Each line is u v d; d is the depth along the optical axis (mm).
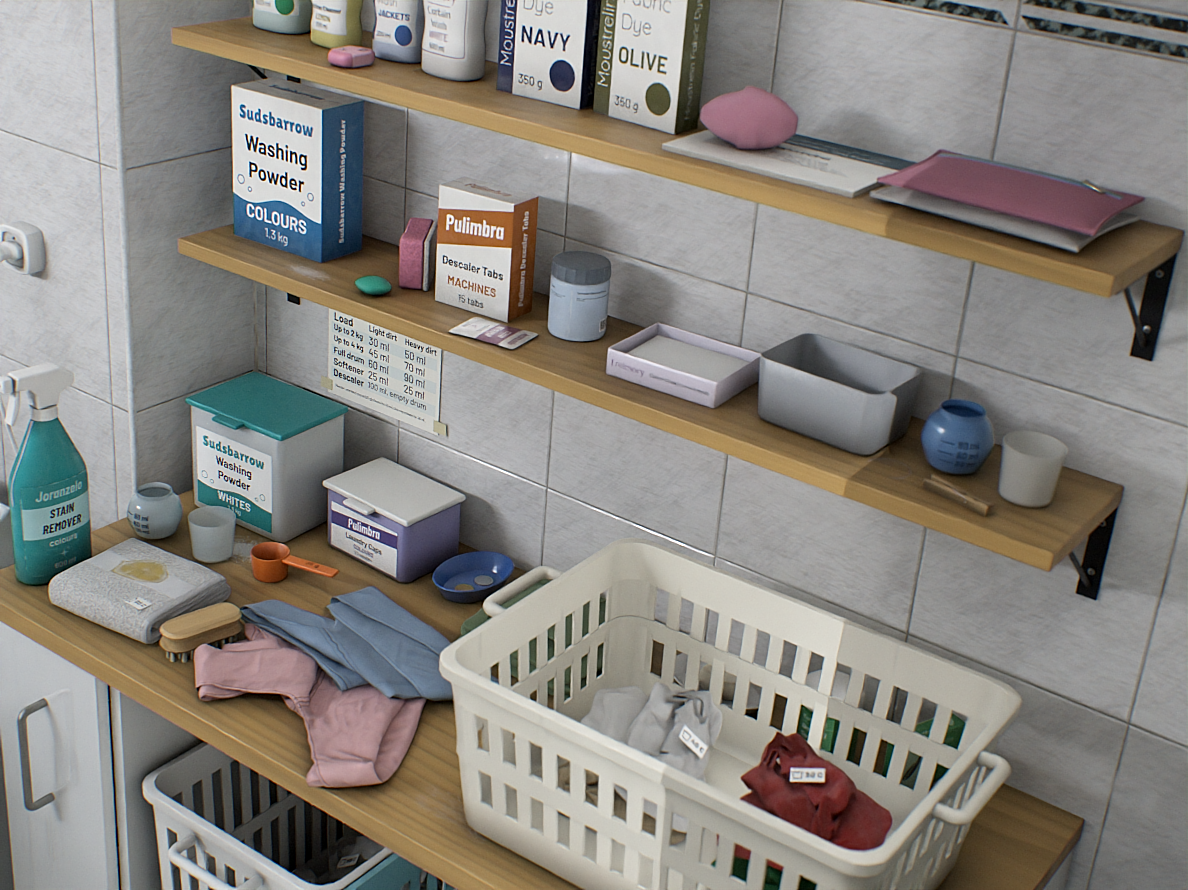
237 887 1833
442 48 1779
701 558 1936
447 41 1773
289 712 1788
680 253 1824
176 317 2162
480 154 1953
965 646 1756
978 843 1676
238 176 2024
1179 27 1437
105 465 2220
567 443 2008
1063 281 1369
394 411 2169
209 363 2237
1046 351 1601
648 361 1707
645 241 1848
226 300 2228
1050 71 1516
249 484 2116
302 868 2230
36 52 2043
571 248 1914
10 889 2301
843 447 1608
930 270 1649
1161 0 1439
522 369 1758
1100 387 1579
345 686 1817
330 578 2055
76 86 2016
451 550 2104
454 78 1785
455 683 1532
